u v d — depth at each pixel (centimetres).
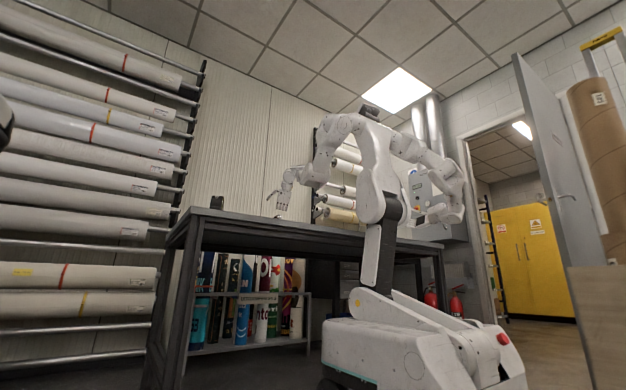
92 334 178.7
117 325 166.3
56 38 180.2
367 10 227.5
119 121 191.0
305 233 125.4
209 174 248.8
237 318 194.4
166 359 87.9
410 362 74.7
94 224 167.5
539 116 183.1
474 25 239.5
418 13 229.6
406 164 363.4
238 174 265.3
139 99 201.3
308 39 255.0
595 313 47.8
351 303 120.5
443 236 267.2
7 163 153.0
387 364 80.5
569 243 152.7
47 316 148.6
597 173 71.2
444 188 138.1
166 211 192.8
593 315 48.0
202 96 263.0
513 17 232.0
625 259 56.0
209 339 191.8
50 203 160.7
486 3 220.8
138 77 209.8
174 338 88.1
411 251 163.7
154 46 247.7
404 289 328.6
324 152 132.3
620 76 209.5
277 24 240.6
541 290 453.9
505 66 282.2
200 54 272.4
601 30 224.3
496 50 264.0
